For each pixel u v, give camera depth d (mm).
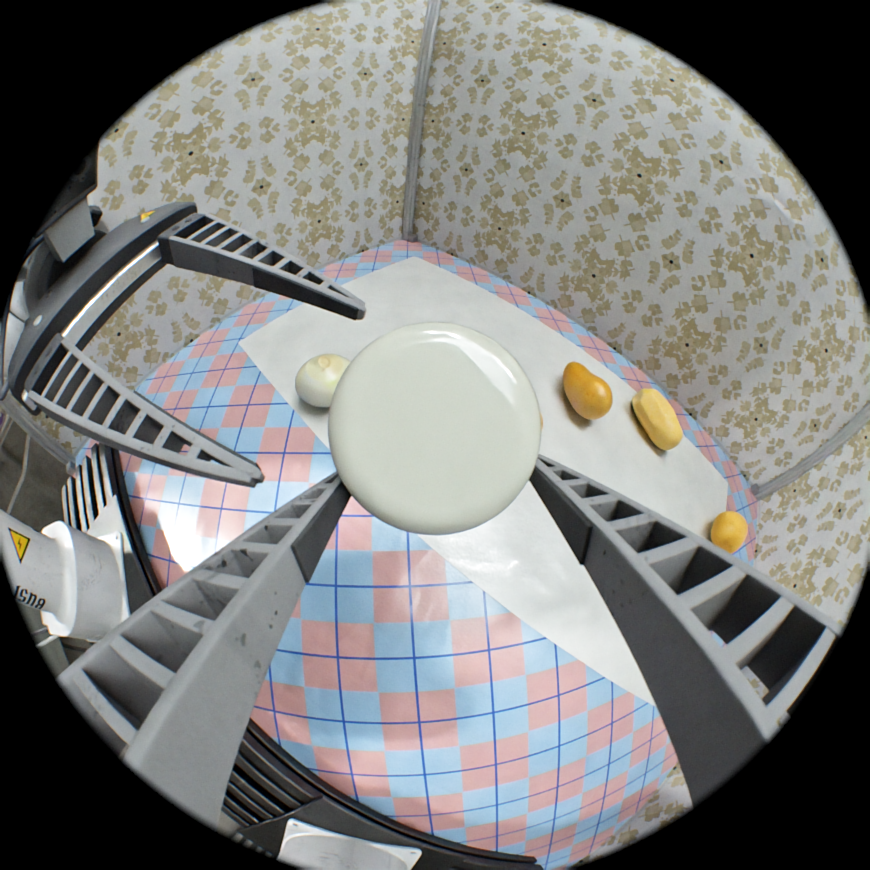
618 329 450
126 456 258
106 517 174
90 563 108
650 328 399
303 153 286
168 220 69
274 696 169
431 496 71
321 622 219
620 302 412
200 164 174
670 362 405
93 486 197
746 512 328
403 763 149
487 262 550
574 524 56
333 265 527
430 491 71
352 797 113
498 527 287
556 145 273
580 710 184
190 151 143
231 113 135
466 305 481
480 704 192
